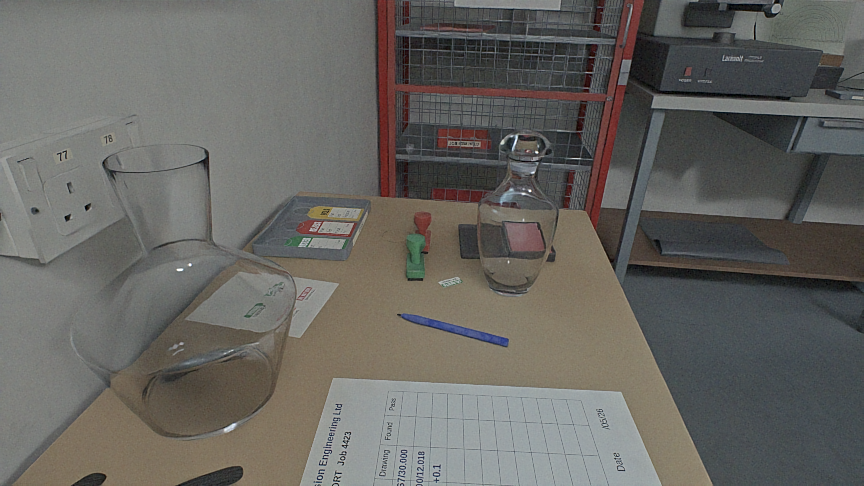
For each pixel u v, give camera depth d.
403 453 0.416
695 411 1.463
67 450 0.409
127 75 0.512
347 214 0.851
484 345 0.550
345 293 0.637
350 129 1.423
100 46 0.473
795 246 2.053
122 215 0.460
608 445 0.430
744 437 1.380
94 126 0.435
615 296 0.650
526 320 0.595
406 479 0.394
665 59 1.470
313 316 0.587
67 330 0.459
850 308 1.996
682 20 1.705
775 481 1.255
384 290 0.646
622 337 0.571
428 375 0.504
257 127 0.823
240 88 0.754
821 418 1.453
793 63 1.430
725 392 1.539
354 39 1.393
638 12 1.515
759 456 1.323
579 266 0.721
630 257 1.919
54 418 0.452
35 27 0.403
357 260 0.717
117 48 0.495
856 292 2.111
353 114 1.445
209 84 0.667
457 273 0.692
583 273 0.703
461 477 0.397
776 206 2.320
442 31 1.645
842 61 2.013
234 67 0.731
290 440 0.425
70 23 0.437
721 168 2.266
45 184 0.373
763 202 2.318
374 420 0.447
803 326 1.872
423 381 0.496
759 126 1.726
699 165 2.270
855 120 1.486
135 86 0.525
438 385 0.490
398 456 0.413
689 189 2.327
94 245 0.484
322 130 1.168
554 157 1.766
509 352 0.540
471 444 0.426
